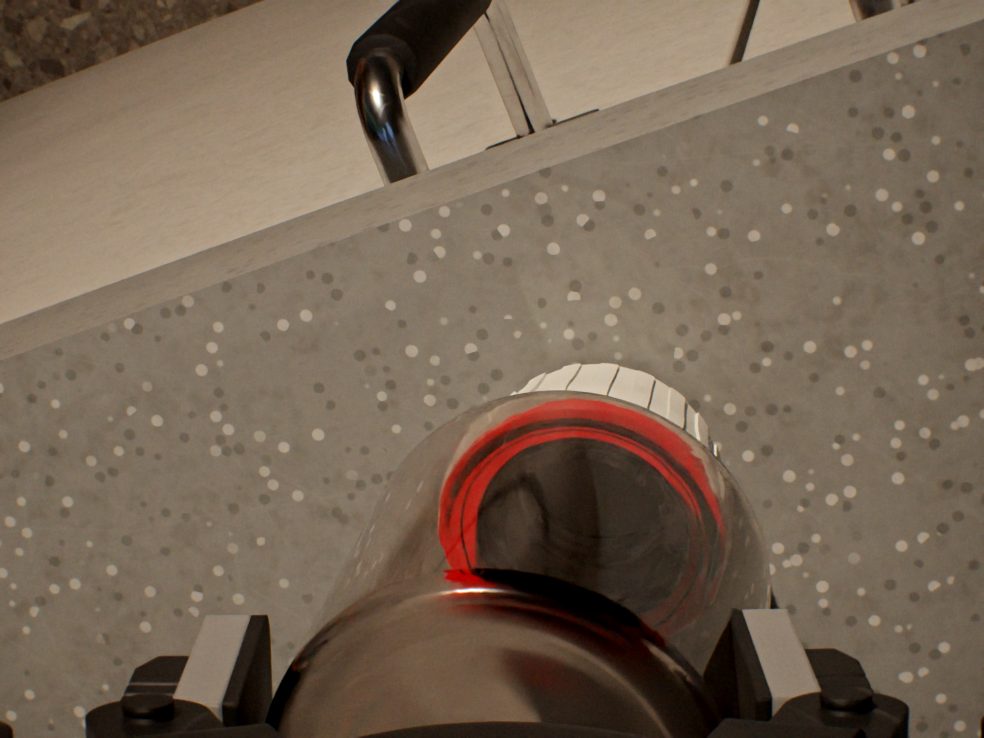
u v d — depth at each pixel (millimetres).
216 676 266
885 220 348
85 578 382
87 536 380
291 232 381
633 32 657
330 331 365
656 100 370
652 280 355
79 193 774
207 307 366
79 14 1294
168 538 378
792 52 366
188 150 770
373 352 365
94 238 673
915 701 368
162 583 380
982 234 347
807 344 355
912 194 346
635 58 616
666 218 352
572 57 655
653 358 359
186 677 266
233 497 374
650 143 350
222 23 1149
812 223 350
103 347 370
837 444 359
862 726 243
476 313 361
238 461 373
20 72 1308
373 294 362
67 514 379
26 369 373
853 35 361
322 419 369
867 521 361
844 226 349
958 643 365
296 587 377
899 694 369
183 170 732
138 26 1292
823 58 353
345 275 362
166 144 805
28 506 380
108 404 373
